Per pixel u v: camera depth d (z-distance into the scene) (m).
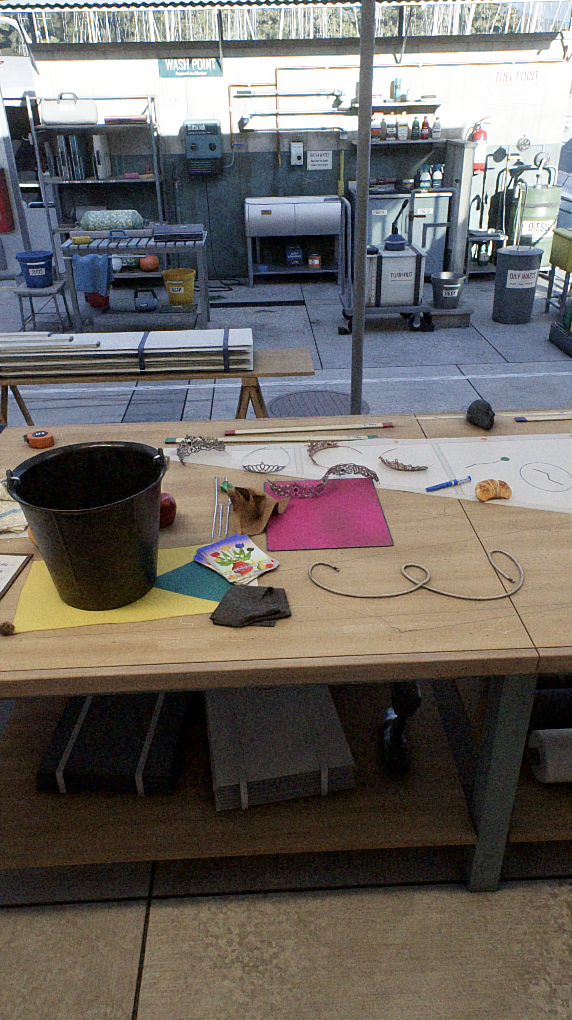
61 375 3.330
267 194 7.565
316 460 2.086
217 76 7.034
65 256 5.645
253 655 1.362
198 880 1.832
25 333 3.442
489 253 7.782
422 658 1.346
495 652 1.357
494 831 1.680
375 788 1.802
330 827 1.710
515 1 6.039
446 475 1.987
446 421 2.316
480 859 1.729
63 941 1.709
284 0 6.380
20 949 1.696
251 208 7.132
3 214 7.305
